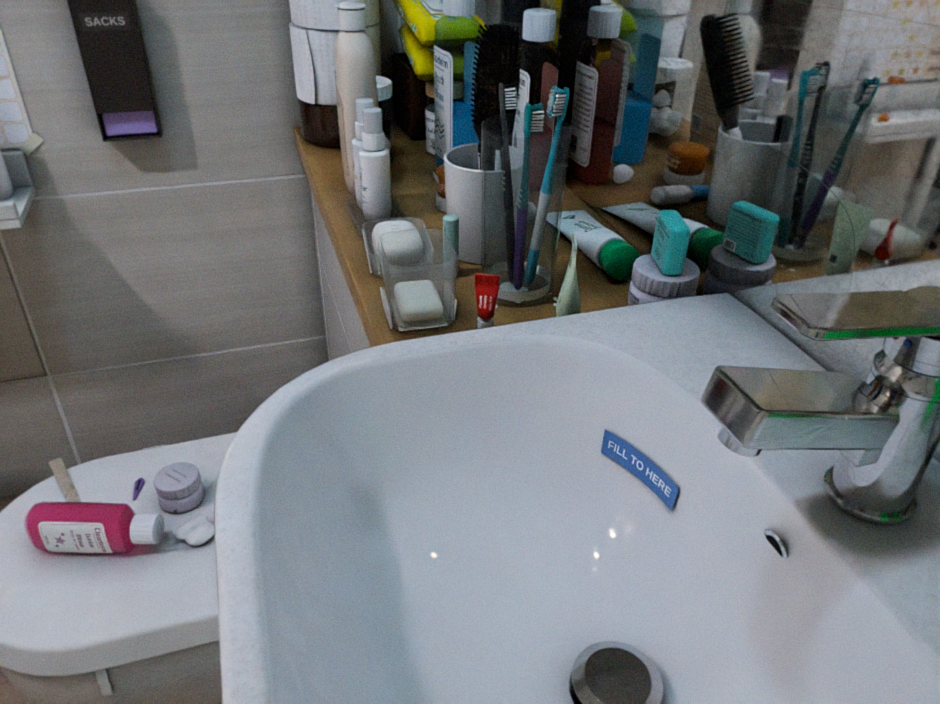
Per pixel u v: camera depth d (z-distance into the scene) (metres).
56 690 0.939
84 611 0.941
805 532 0.454
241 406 1.442
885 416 0.399
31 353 1.265
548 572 0.580
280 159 1.219
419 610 0.538
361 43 0.866
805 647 0.443
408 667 0.497
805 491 0.473
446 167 0.775
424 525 0.591
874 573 0.420
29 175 1.113
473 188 0.760
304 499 0.522
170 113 1.135
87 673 0.927
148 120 1.112
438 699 0.484
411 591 0.549
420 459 0.606
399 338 0.685
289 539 0.480
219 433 1.460
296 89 1.102
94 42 1.032
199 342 1.346
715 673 0.499
